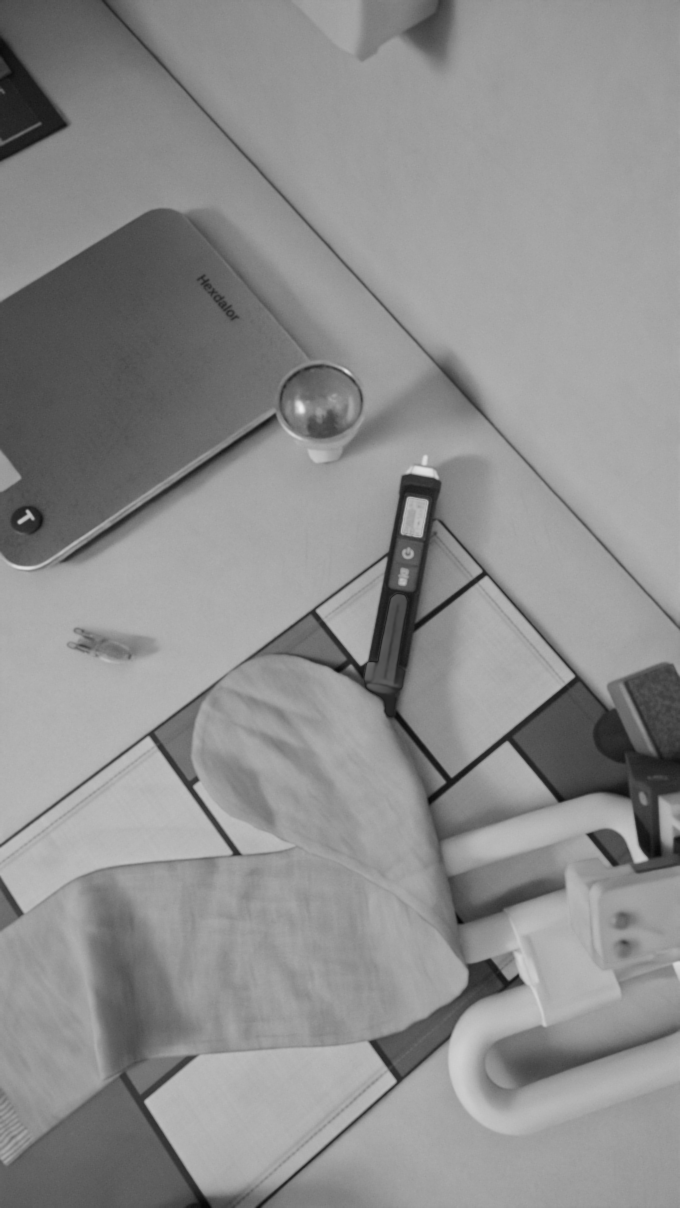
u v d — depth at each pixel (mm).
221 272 417
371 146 338
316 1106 326
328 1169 323
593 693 371
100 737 370
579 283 280
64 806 359
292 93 366
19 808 362
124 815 358
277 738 364
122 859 353
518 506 400
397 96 299
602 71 214
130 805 359
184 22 415
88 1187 319
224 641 382
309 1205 320
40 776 366
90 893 341
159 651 381
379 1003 334
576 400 331
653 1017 337
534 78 236
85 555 394
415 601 363
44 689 376
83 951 326
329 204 409
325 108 350
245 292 413
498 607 383
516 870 350
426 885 310
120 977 331
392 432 411
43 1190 319
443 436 410
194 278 416
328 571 391
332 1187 322
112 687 377
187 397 397
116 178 455
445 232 332
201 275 416
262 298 433
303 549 394
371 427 412
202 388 399
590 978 314
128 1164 321
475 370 391
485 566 392
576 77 222
